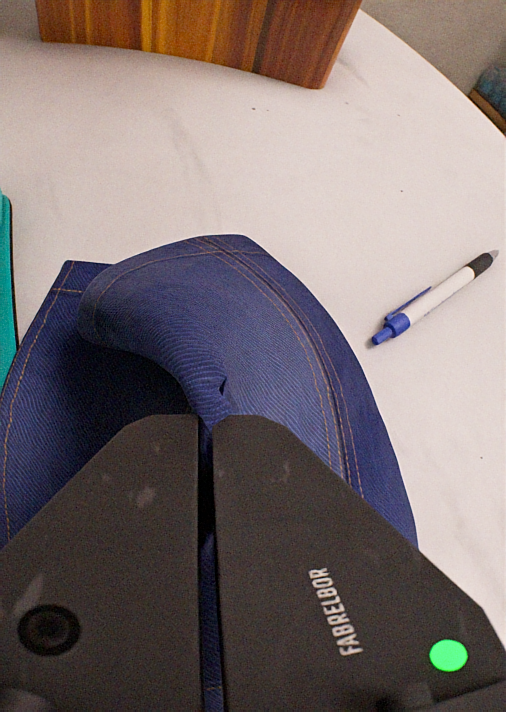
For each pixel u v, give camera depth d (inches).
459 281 9.80
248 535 2.41
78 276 8.44
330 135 11.87
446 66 51.54
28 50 12.10
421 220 11.01
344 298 9.44
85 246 8.90
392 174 11.61
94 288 6.42
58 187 9.47
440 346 9.40
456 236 11.05
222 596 1.97
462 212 11.57
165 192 9.86
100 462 3.01
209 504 3.35
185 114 11.24
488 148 13.74
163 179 10.02
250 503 2.69
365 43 15.75
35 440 6.88
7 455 6.51
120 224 9.28
